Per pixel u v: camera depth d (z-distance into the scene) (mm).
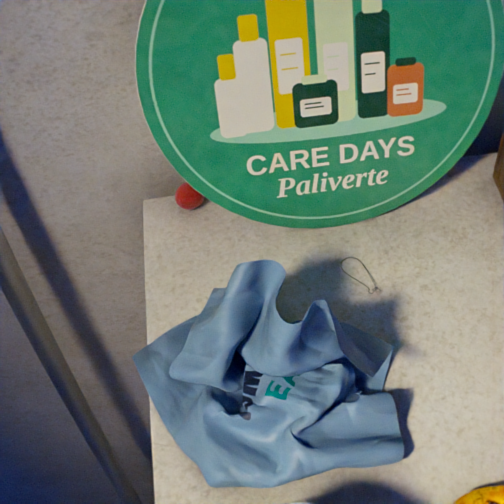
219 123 465
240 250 517
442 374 439
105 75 484
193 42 430
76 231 605
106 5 440
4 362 752
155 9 414
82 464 991
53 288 662
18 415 852
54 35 451
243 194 500
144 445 963
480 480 390
